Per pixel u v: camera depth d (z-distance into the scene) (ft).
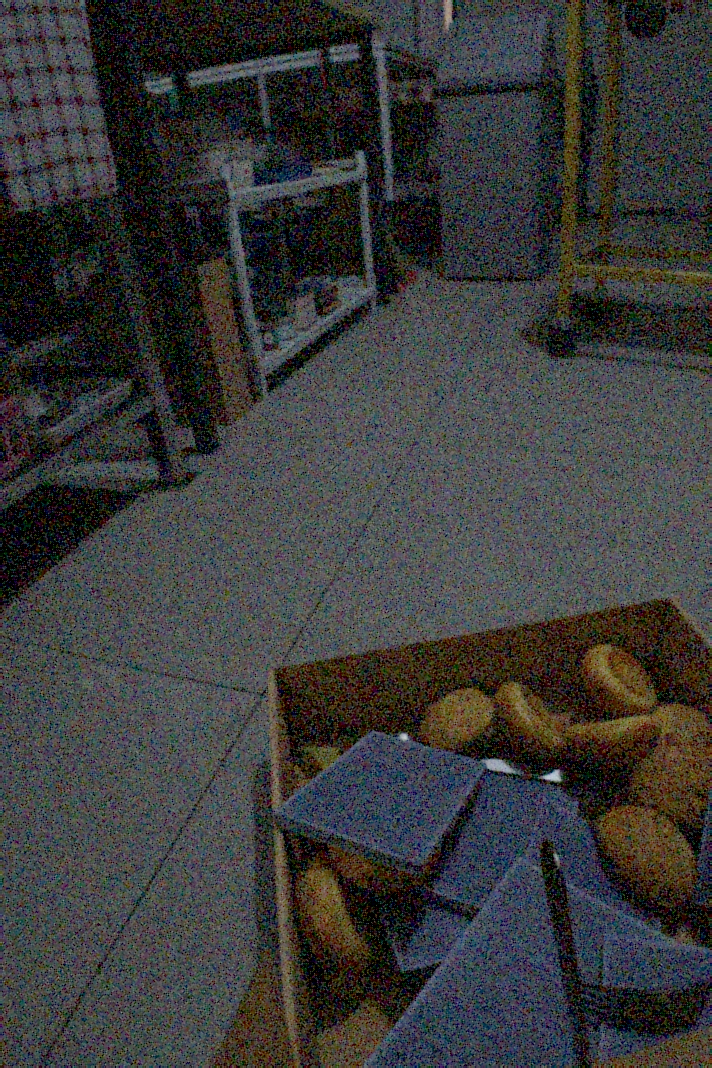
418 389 4.299
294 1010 0.976
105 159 2.238
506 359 4.694
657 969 0.960
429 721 1.677
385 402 4.142
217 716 1.955
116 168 5.557
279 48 5.452
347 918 1.179
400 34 11.617
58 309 5.170
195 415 3.550
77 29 1.987
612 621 1.783
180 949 1.355
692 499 2.803
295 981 1.053
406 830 1.243
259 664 2.138
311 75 10.942
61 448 2.570
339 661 1.693
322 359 5.083
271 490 3.216
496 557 2.552
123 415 2.875
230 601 2.451
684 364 4.331
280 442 3.728
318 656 2.147
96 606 2.495
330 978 1.230
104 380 3.049
